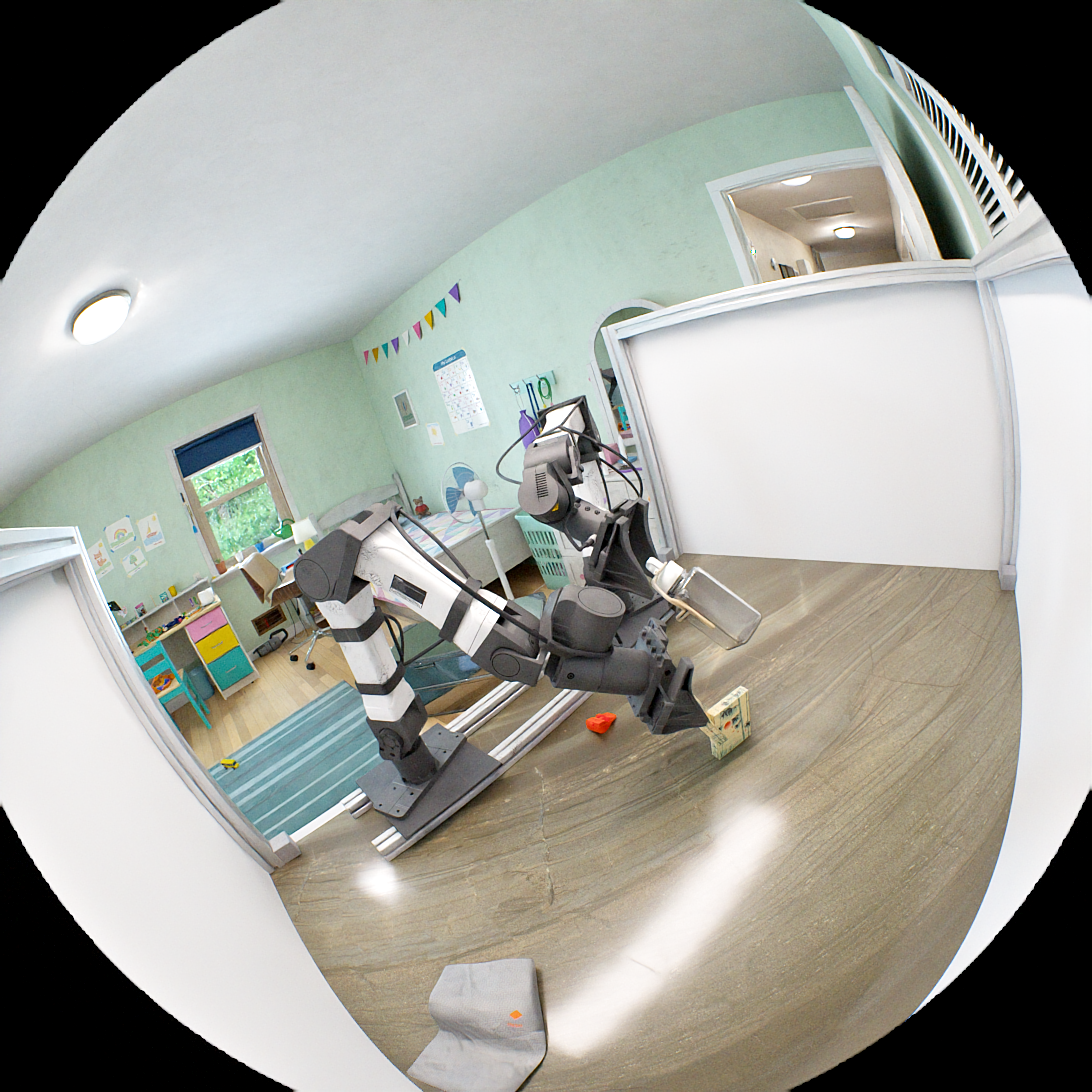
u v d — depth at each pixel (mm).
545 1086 195
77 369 1363
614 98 1218
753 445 990
